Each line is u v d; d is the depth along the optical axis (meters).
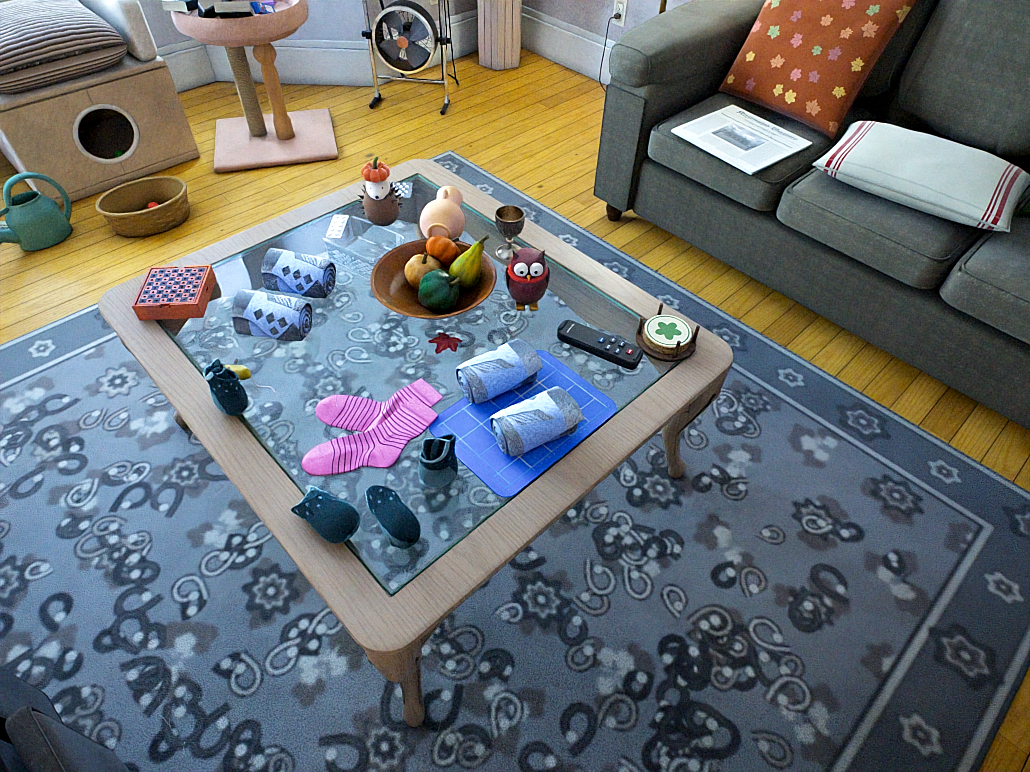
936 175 1.619
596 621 1.399
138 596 1.413
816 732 1.263
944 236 1.628
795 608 1.428
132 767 1.198
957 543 1.544
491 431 1.179
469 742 1.237
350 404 1.206
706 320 2.049
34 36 2.097
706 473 1.661
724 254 2.077
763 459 1.695
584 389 1.252
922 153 1.665
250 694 1.286
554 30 3.256
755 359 1.939
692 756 1.230
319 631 1.371
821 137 1.966
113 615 1.384
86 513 1.545
